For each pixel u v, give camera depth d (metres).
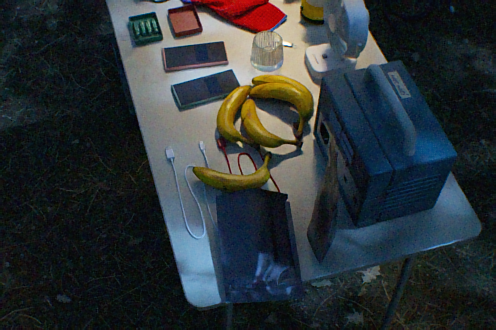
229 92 1.548
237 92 1.510
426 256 2.093
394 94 1.226
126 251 2.133
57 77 2.565
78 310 2.023
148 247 2.139
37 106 2.491
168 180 1.426
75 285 2.071
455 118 2.389
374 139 1.233
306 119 1.479
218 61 1.605
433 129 1.242
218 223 1.325
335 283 2.050
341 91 1.302
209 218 1.369
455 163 2.291
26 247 2.152
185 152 1.467
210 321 1.991
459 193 1.387
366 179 1.211
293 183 1.412
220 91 1.550
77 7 2.794
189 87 1.560
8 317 2.017
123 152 2.353
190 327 1.983
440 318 1.977
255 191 1.338
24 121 2.451
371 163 1.203
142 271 2.091
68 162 2.340
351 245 1.325
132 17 1.698
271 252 1.285
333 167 1.171
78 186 2.281
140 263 2.104
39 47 2.666
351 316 1.983
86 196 2.254
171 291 2.044
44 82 2.551
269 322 1.984
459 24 2.670
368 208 1.283
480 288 2.023
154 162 1.454
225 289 1.260
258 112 1.525
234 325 1.982
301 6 1.668
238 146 1.472
